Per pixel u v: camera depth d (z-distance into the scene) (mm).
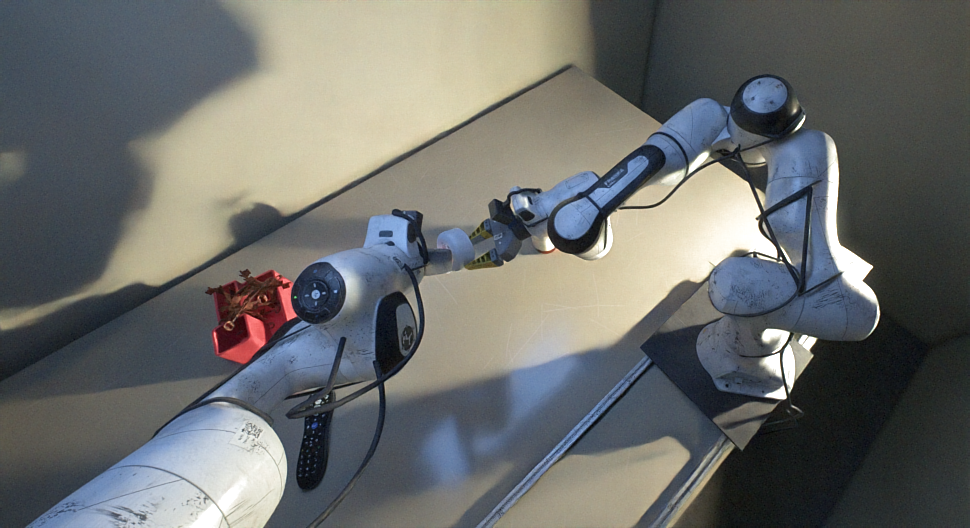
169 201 939
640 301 1010
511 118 1400
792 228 617
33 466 814
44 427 855
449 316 990
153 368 923
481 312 996
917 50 1129
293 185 1123
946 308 1518
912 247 1480
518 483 793
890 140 1323
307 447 810
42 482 798
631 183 673
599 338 957
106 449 831
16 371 947
